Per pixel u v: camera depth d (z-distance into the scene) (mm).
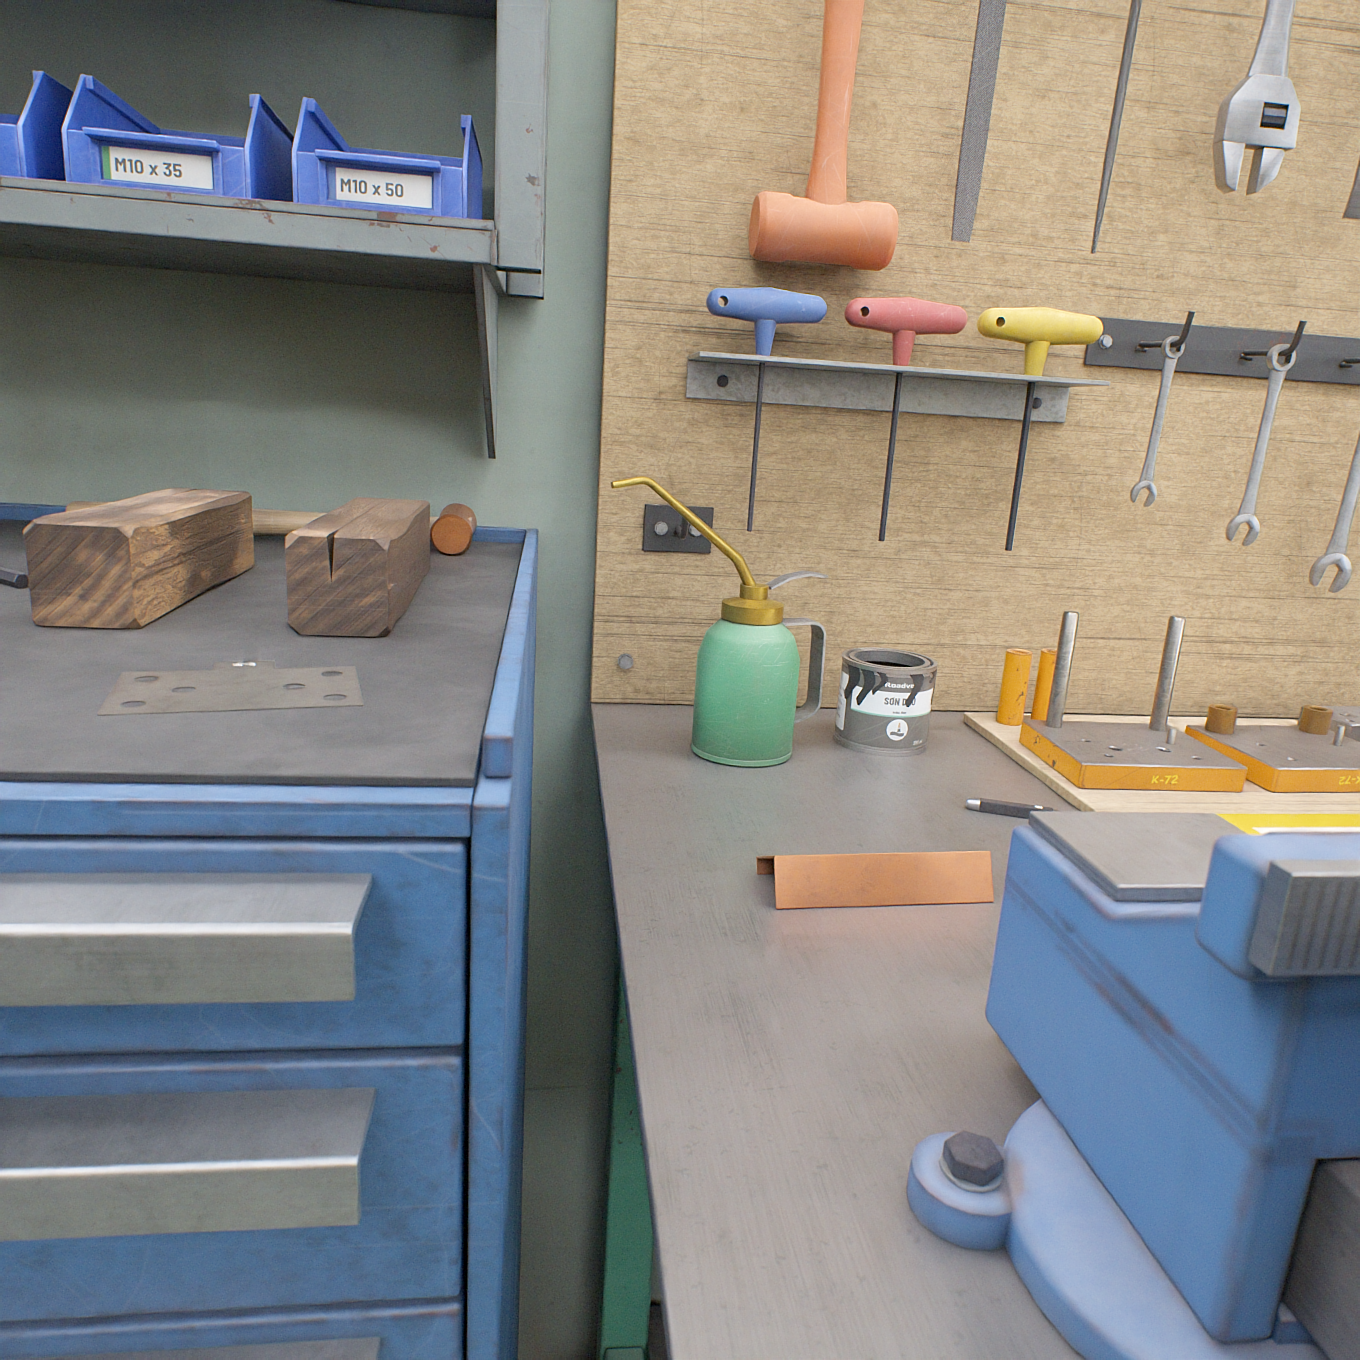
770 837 645
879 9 800
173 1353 350
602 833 975
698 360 843
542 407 868
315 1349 355
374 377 844
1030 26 818
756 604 761
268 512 785
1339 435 942
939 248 852
